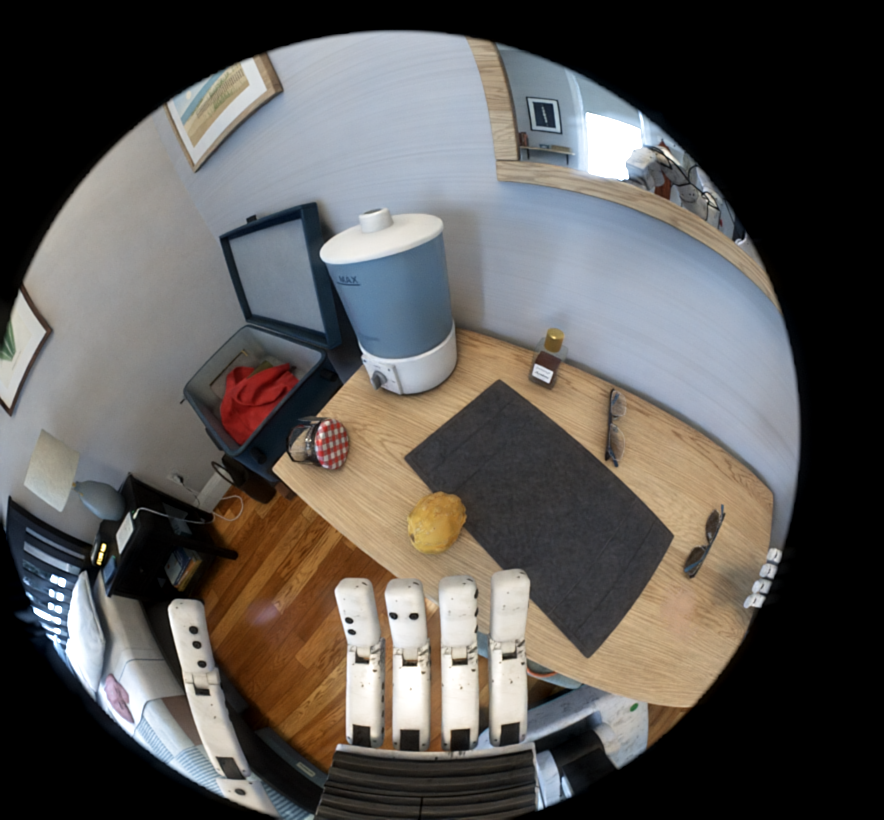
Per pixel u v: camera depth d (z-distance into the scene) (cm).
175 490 108.2
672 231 13.8
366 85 15.8
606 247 22.4
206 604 101.5
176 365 89.0
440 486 34.3
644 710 21.7
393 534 32.6
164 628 69.9
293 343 71.8
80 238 28.3
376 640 8.9
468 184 26.6
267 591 101.5
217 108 19.1
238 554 113.8
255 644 88.3
